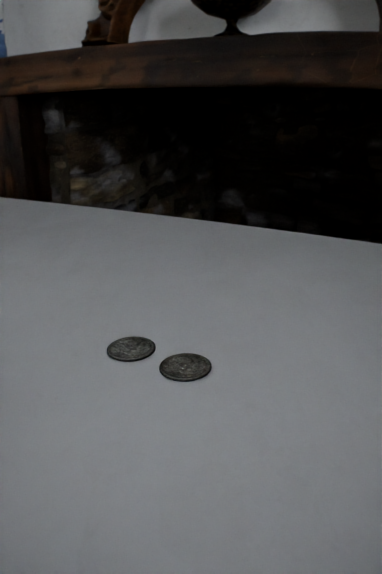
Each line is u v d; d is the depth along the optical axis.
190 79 0.727
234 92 1.422
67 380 0.329
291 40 0.637
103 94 1.071
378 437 0.267
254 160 1.456
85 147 1.049
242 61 0.679
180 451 0.263
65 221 0.700
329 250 0.558
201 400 0.306
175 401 0.306
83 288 0.474
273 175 1.449
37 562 0.197
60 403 0.305
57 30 0.983
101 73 0.799
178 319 0.409
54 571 0.193
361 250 0.556
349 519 0.215
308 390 0.312
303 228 1.436
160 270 0.513
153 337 0.382
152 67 0.752
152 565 0.197
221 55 0.691
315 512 0.221
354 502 0.225
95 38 0.839
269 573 0.191
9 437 0.274
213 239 0.604
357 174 1.322
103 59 0.787
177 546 0.206
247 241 0.594
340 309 0.418
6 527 0.214
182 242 0.596
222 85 0.706
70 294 0.461
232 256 0.546
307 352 0.355
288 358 0.349
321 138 1.344
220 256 0.547
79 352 0.363
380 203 1.319
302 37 0.628
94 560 0.199
